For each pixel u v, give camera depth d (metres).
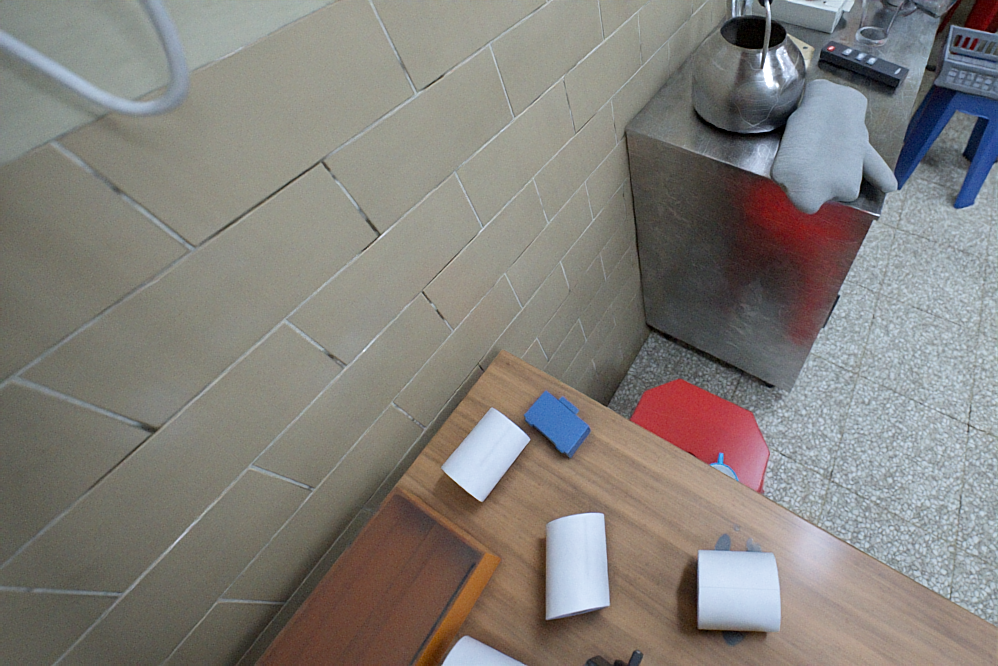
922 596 0.518
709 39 0.826
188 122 0.311
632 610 0.511
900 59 1.002
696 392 0.938
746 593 0.471
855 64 0.958
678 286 1.177
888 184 0.721
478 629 0.502
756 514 0.568
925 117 1.724
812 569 0.534
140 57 0.281
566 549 0.494
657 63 0.901
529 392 0.662
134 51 0.278
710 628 0.472
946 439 1.308
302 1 0.345
